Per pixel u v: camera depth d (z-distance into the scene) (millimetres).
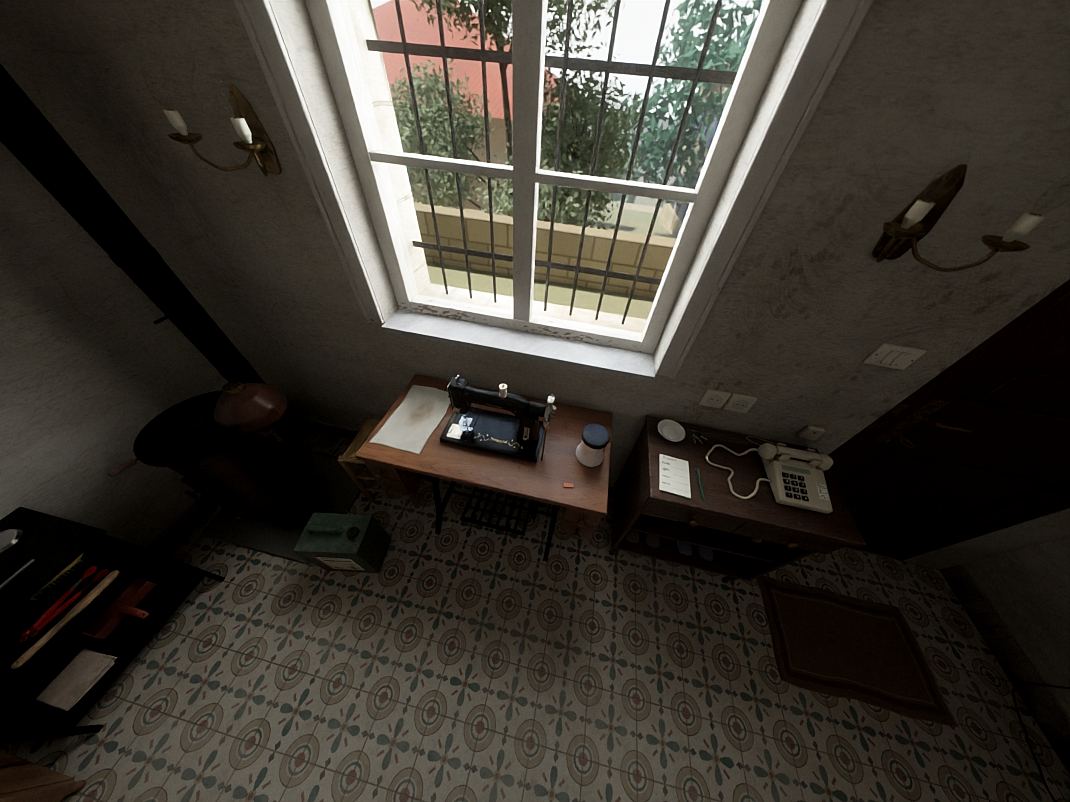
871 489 1365
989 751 1220
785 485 1041
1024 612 1381
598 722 1204
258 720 1149
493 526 1542
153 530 1430
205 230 1111
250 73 756
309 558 1347
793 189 700
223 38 720
